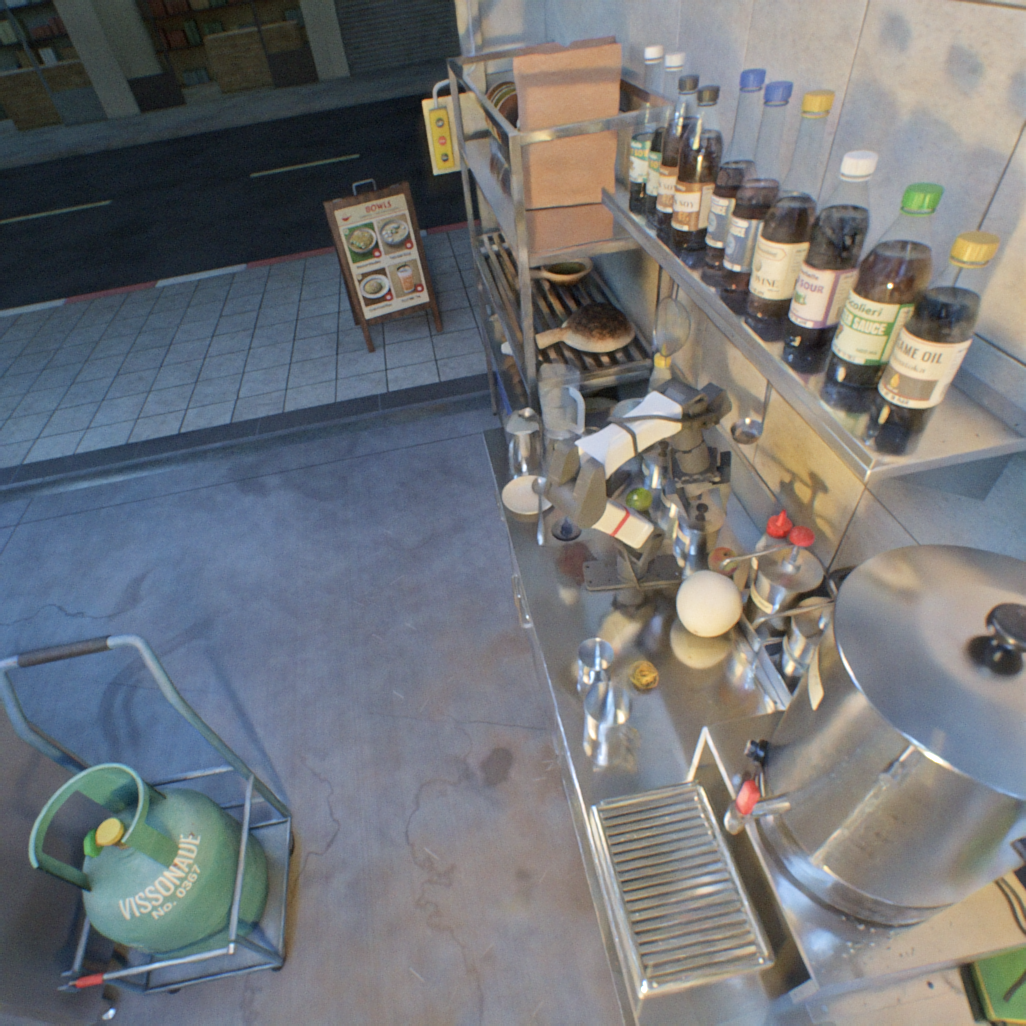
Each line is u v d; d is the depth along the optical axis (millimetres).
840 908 714
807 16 891
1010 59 615
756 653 1117
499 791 1831
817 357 785
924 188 599
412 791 1862
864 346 692
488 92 2167
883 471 634
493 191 1841
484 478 2851
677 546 1320
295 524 2785
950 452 635
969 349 732
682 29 1255
